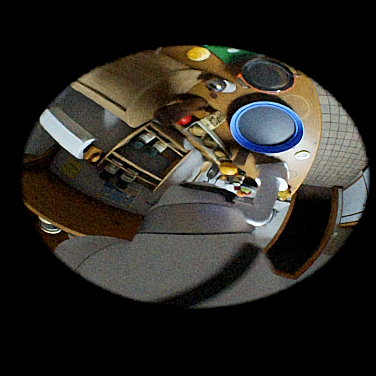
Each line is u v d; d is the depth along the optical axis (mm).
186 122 216
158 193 350
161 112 103
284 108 66
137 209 298
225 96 110
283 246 1428
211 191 54
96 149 120
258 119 134
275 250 1474
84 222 77
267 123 130
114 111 92
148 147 293
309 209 929
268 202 203
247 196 582
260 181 291
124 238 120
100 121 145
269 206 195
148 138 243
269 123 127
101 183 207
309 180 763
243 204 252
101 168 201
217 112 161
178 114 117
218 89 64
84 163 156
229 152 313
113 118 172
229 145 292
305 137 92
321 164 429
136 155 273
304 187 957
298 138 101
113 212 199
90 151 107
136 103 78
